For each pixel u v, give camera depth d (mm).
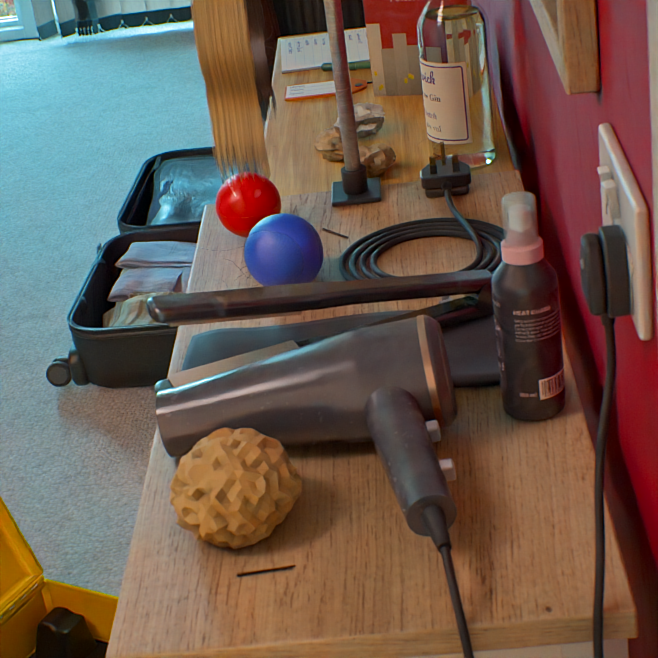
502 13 1945
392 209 1514
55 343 3087
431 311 1249
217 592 986
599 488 932
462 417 1142
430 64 1585
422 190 1548
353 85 1931
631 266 895
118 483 2578
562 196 1393
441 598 951
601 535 922
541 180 1611
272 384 1097
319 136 1708
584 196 1207
